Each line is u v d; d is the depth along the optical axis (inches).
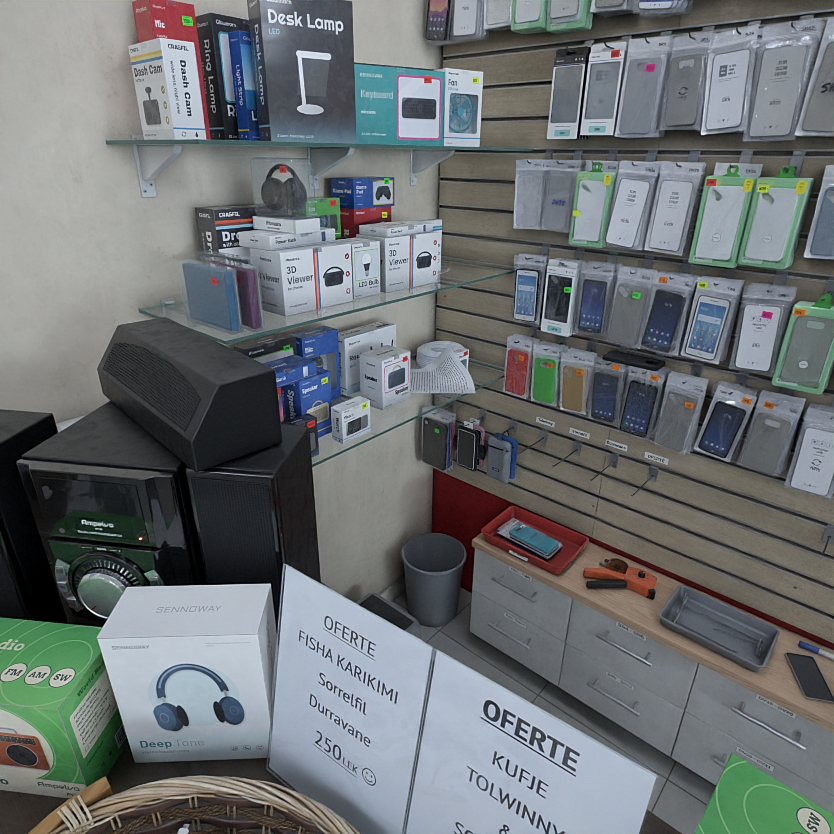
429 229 60.28
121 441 31.39
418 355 77.41
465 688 21.60
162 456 29.90
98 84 43.91
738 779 22.73
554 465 69.98
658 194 55.38
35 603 34.37
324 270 50.71
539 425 76.86
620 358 63.23
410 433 87.15
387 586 94.44
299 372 53.80
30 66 40.52
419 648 22.66
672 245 55.68
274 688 30.15
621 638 67.61
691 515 66.59
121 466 29.16
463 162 72.07
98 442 31.25
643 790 18.05
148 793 24.86
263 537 29.76
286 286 48.14
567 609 71.79
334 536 80.54
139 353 33.28
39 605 34.70
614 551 76.12
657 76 51.66
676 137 55.60
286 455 30.15
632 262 62.09
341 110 47.05
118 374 34.12
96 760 28.28
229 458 29.09
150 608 27.80
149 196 48.93
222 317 44.30
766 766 60.16
